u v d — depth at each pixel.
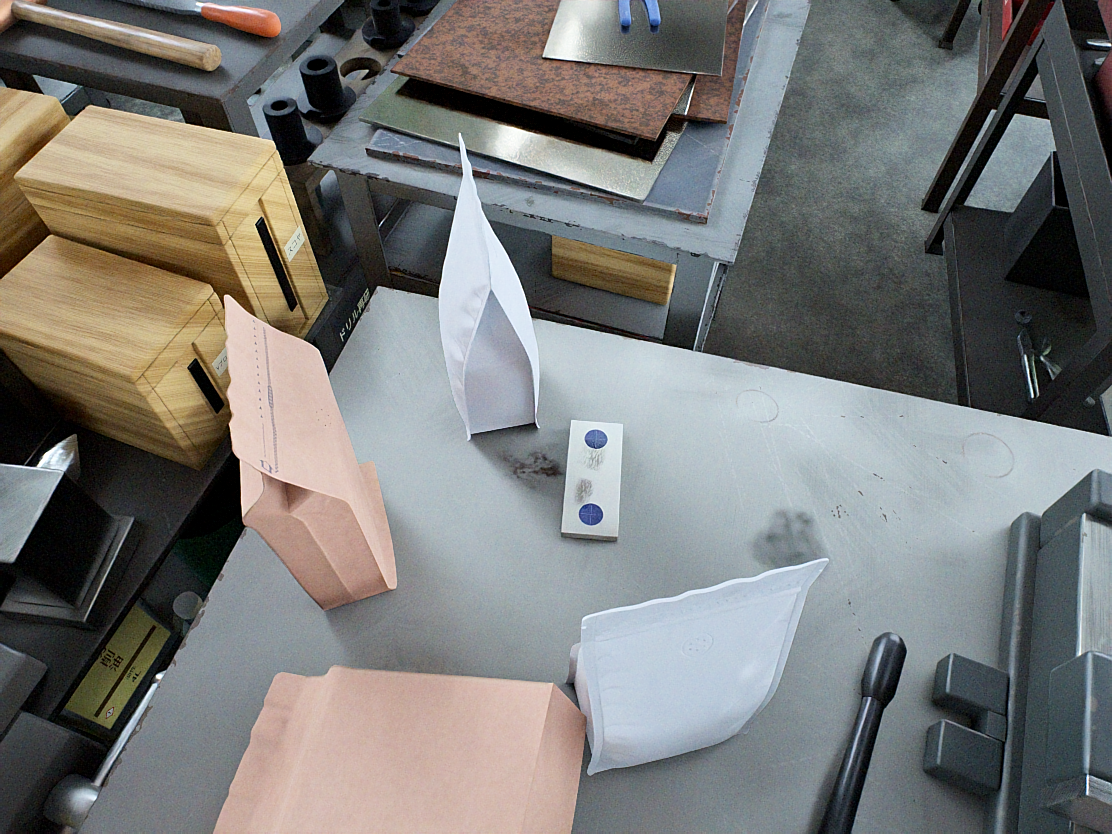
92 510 0.741
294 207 0.873
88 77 0.932
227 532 1.153
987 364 1.689
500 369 0.685
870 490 0.729
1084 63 1.533
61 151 0.792
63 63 0.893
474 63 0.965
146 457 0.866
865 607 0.663
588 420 0.773
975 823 0.569
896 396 0.792
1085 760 0.454
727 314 1.963
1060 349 1.715
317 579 0.607
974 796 0.579
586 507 0.707
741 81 0.989
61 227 0.818
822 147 2.355
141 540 0.808
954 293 1.834
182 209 0.742
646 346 0.828
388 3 1.390
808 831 0.566
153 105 2.461
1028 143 2.372
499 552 0.691
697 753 0.596
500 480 0.733
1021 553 0.664
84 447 0.874
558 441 0.759
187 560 1.198
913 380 1.845
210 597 0.665
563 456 0.749
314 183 1.210
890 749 0.598
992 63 1.868
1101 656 0.487
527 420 0.761
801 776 0.587
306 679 0.614
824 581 0.677
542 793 0.483
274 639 0.645
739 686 0.485
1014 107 1.762
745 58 1.019
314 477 0.515
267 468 0.480
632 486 0.730
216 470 0.857
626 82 0.943
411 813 0.482
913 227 2.152
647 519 0.710
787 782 0.584
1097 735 0.460
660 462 0.745
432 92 0.961
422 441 0.758
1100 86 1.459
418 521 0.708
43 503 0.677
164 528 0.816
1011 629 0.629
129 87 0.922
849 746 0.581
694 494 0.726
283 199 0.847
